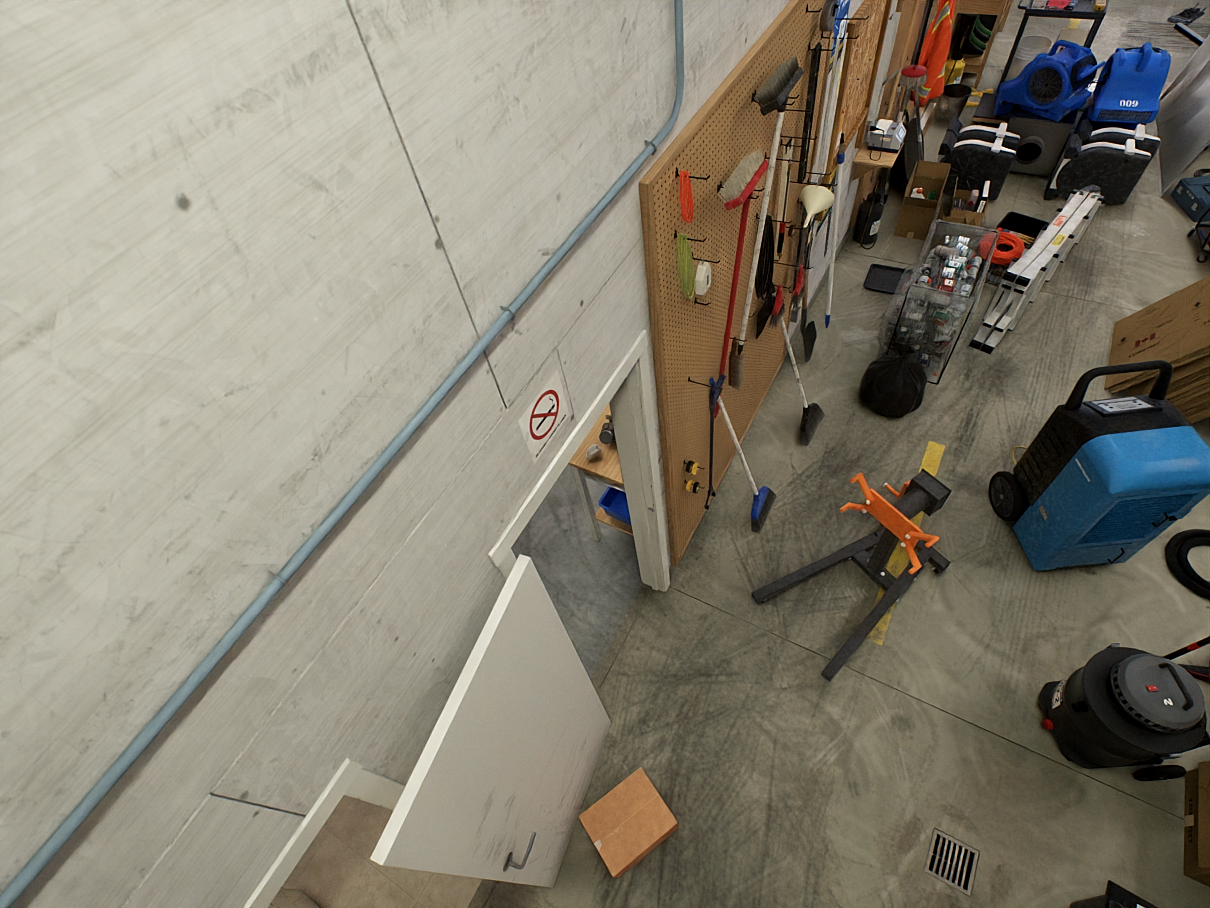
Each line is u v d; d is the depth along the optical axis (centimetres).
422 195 111.5
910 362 416.0
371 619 138.6
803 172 309.8
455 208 118.9
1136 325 435.2
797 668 346.8
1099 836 286.5
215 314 85.7
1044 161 550.6
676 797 318.4
